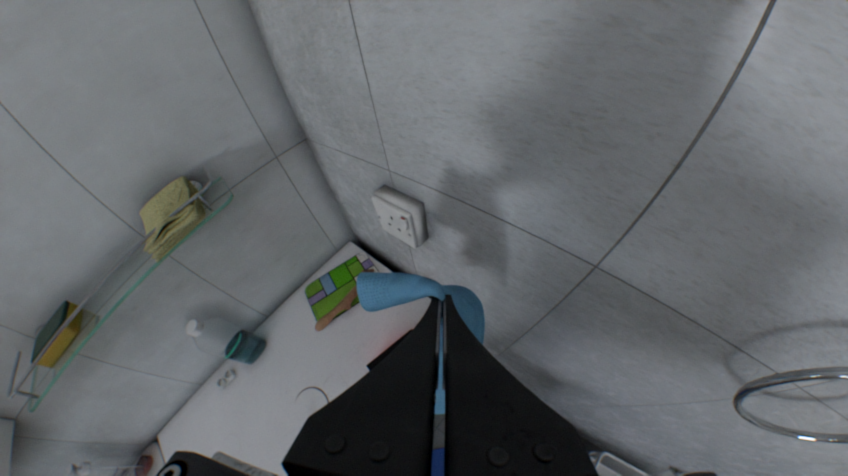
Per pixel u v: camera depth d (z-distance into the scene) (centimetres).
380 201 35.0
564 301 27.5
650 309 18.4
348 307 56.7
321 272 66.1
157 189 26.0
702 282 12.8
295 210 52.0
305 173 49.6
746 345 11.5
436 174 27.3
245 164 37.4
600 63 9.8
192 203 25.6
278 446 37.2
